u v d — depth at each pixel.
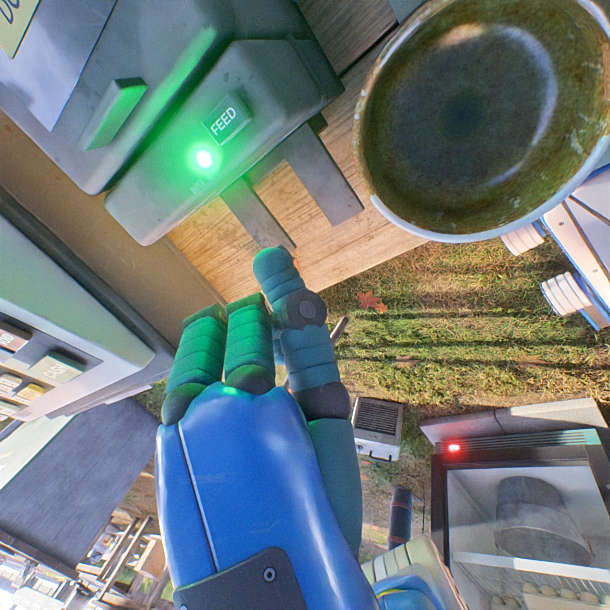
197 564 0.087
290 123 0.167
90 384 0.366
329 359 0.123
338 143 0.267
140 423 2.433
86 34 0.154
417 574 0.264
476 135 0.225
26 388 0.375
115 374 0.335
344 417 0.118
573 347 1.144
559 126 0.201
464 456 1.404
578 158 0.176
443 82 0.214
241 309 0.136
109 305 0.309
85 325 0.292
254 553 0.086
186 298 0.367
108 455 2.219
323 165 0.241
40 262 0.283
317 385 0.118
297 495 0.092
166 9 0.139
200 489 0.091
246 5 0.159
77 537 1.976
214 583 0.085
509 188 0.225
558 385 1.253
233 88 0.152
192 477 0.093
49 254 0.290
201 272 0.401
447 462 1.428
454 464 1.408
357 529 0.102
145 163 0.191
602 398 1.227
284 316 0.124
